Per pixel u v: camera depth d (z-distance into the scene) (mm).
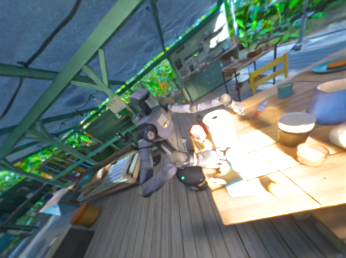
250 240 707
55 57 1169
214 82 3021
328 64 646
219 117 517
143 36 1779
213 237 819
